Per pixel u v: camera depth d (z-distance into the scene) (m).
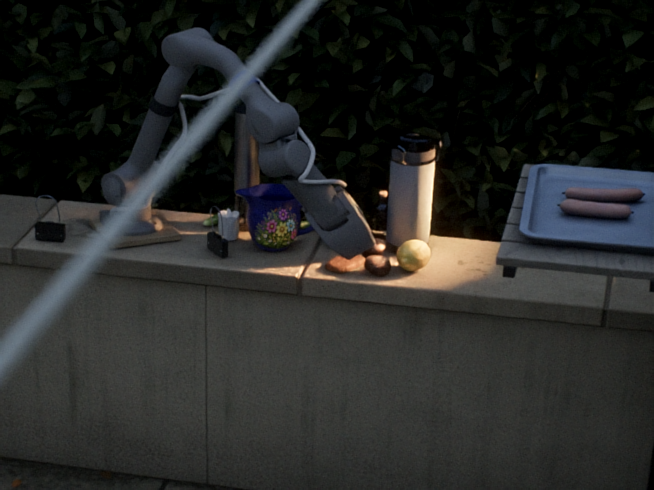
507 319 3.106
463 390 3.191
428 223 3.205
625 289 3.100
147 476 3.430
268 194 3.236
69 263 3.201
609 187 2.726
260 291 3.154
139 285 3.227
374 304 3.146
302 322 3.193
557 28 3.294
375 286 3.096
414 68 3.446
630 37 3.205
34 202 3.422
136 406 3.353
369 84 3.409
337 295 3.119
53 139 3.669
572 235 2.535
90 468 3.445
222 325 3.231
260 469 3.362
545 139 3.463
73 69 3.670
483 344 3.139
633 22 3.215
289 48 3.359
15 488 3.368
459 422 3.224
